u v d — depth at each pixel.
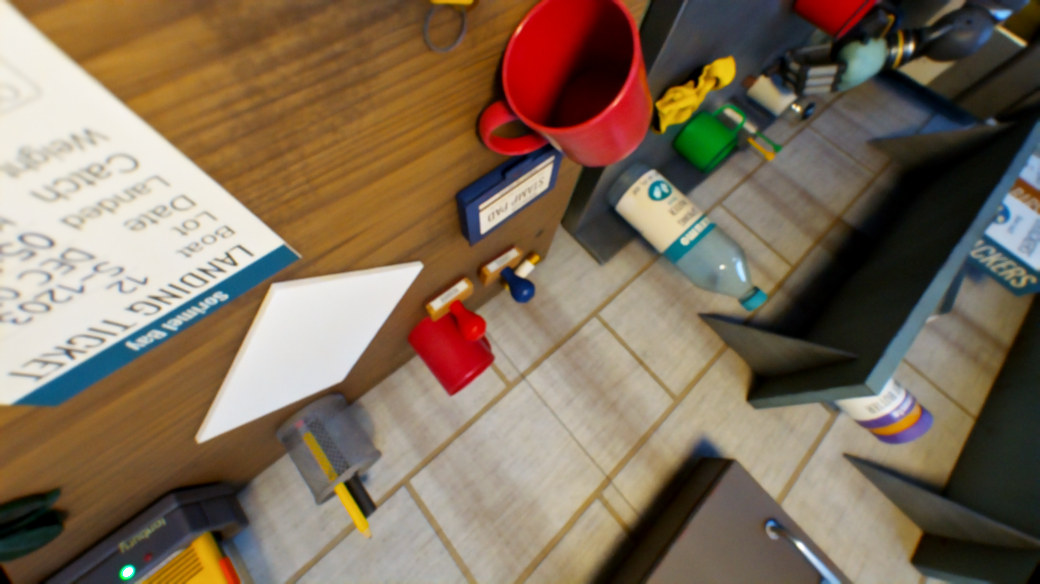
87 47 0.118
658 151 0.704
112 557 0.349
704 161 0.693
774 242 0.815
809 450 0.639
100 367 0.210
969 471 0.631
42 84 0.117
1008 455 0.606
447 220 0.352
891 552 0.590
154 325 0.212
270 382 0.338
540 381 0.634
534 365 0.644
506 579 0.518
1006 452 0.612
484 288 0.598
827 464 0.633
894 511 0.615
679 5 0.359
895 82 1.097
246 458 0.452
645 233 0.647
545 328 0.674
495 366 0.636
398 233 0.312
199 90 0.145
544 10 0.227
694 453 0.615
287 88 0.165
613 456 0.598
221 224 0.192
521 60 0.247
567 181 0.492
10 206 0.133
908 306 0.531
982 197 0.642
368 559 0.509
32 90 0.117
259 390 0.335
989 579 0.494
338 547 0.511
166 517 0.365
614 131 0.240
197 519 0.377
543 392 0.627
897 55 0.639
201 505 0.395
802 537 0.505
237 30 0.139
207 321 0.238
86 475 0.274
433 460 0.567
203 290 0.216
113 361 0.212
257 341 0.278
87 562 0.345
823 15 0.563
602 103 0.302
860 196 0.902
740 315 0.731
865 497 0.619
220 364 0.280
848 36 0.669
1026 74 0.783
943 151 0.890
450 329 0.507
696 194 0.845
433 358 0.498
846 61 0.654
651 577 0.466
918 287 0.553
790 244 0.818
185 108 0.146
